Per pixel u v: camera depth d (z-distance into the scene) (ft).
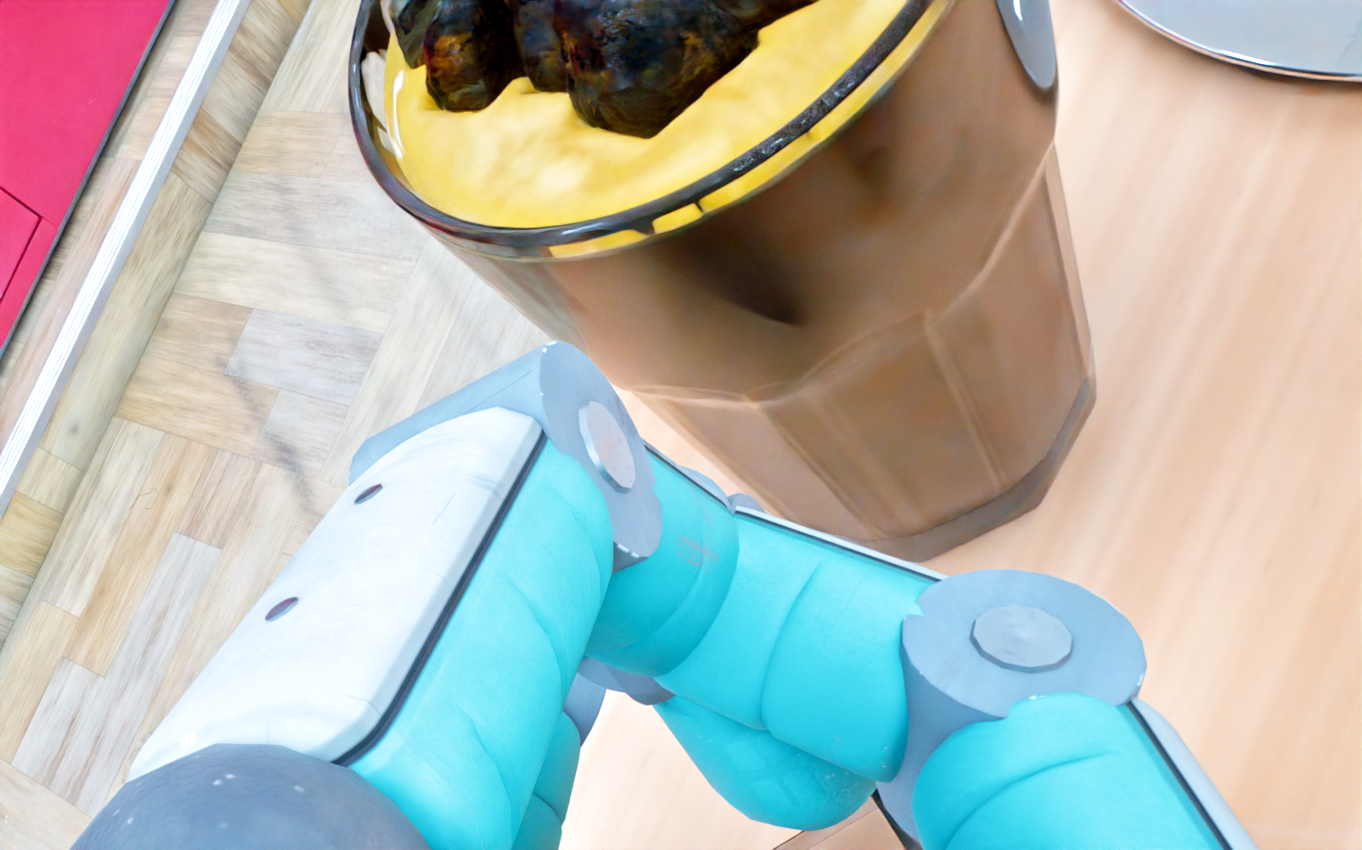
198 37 5.667
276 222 5.497
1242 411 0.823
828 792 0.426
